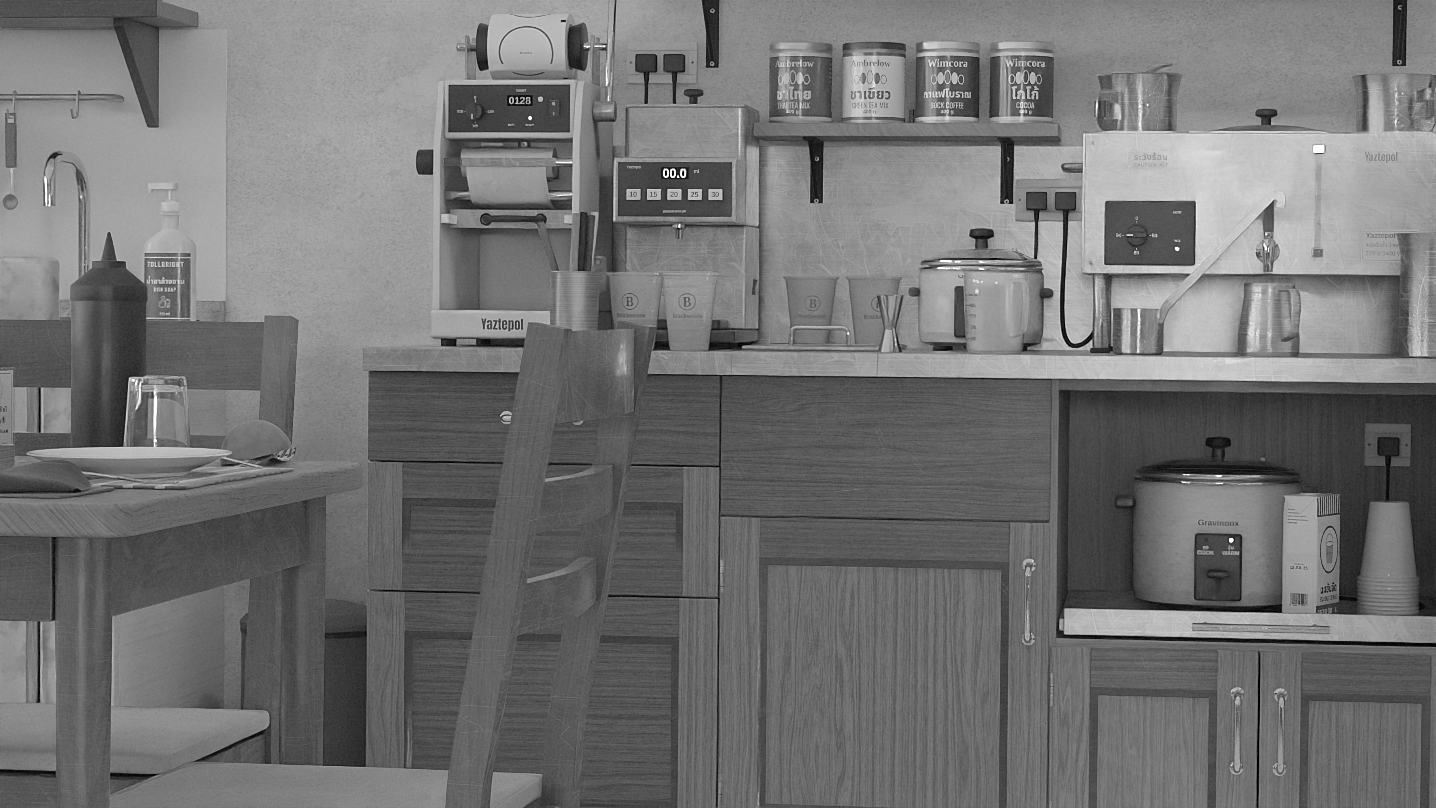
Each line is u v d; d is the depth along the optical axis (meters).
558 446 4.775
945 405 4.690
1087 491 5.224
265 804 2.879
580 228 4.788
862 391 4.707
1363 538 5.162
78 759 2.623
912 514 4.701
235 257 5.428
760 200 5.290
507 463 2.690
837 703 4.732
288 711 3.260
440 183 5.037
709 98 5.302
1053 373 4.636
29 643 3.911
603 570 3.061
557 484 2.785
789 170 5.282
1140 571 4.881
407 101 5.376
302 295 5.412
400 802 2.913
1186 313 5.195
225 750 3.439
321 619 3.266
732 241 5.081
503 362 4.753
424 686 4.823
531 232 5.315
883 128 5.110
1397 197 4.797
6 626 3.881
